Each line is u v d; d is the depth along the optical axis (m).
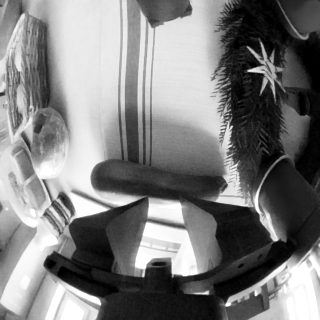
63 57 0.124
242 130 0.092
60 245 1.445
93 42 0.116
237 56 0.073
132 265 0.074
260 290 0.212
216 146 0.149
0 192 0.589
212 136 0.145
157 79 0.129
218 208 0.059
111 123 0.157
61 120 0.145
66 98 0.152
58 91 0.148
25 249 0.695
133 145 0.166
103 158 0.184
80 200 0.227
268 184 0.074
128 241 0.072
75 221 0.052
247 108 0.079
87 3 0.087
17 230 0.808
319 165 0.064
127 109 0.148
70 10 0.088
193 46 0.108
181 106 0.138
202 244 0.063
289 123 0.109
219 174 0.163
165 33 0.106
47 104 0.154
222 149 0.149
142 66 0.125
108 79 0.135
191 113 0.139
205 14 0.087
